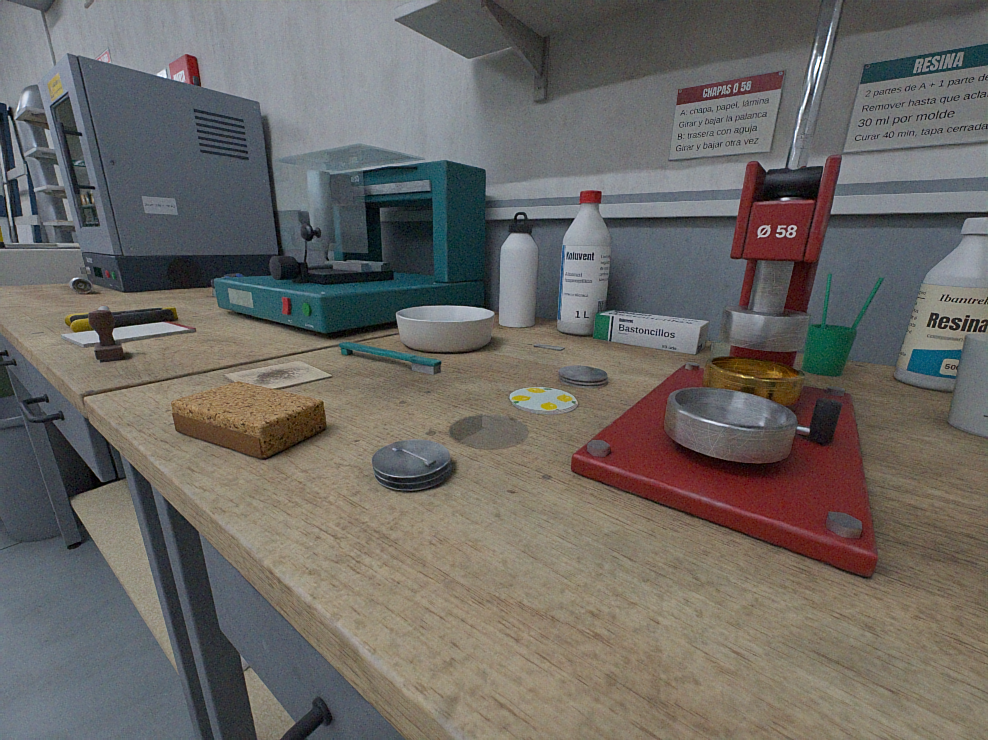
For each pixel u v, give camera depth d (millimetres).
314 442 349
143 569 1170
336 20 1141
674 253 768
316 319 688
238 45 1439
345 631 182
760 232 340
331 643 190
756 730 148
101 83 1092
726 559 228
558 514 263
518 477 304
